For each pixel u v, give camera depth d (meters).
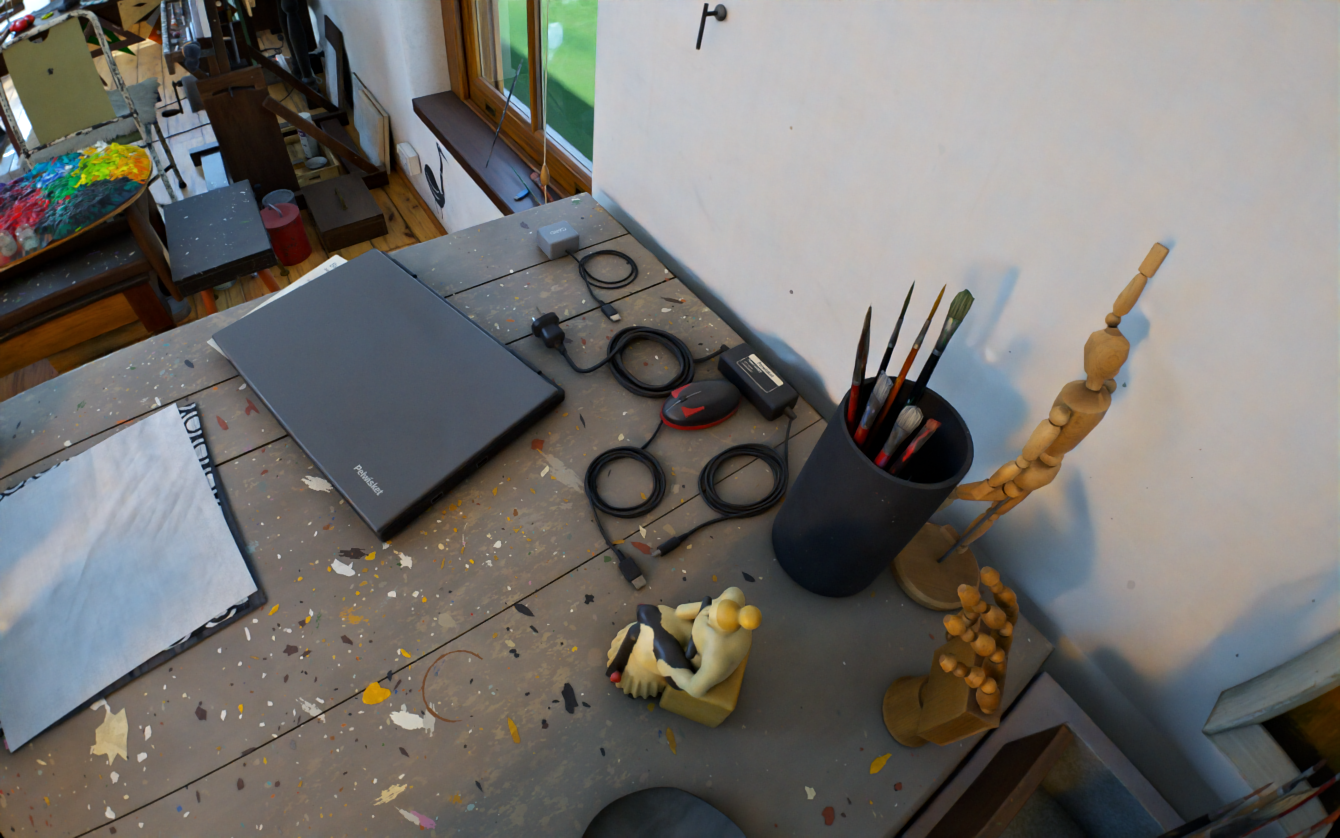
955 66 0.465
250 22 2.609
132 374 0.667
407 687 0.485
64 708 0.417
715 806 0.448
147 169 1.308
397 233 2.097
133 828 0.374
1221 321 0.372
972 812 0.437
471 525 0.590
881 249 0.609
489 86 1.706
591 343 0.772
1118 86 0.371
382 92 2.149
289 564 0.542
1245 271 0.347
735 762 0.471
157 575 0.511
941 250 0.550
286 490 0.592
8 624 0.449
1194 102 0.335
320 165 2.341
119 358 0.681
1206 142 0.339
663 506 0.626
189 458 0.598
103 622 0.473
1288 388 0.345
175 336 0.714
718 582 0.576
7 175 1.984
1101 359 0.373
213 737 0.434
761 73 0.644
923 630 0.559
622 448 0.660
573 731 0.477
